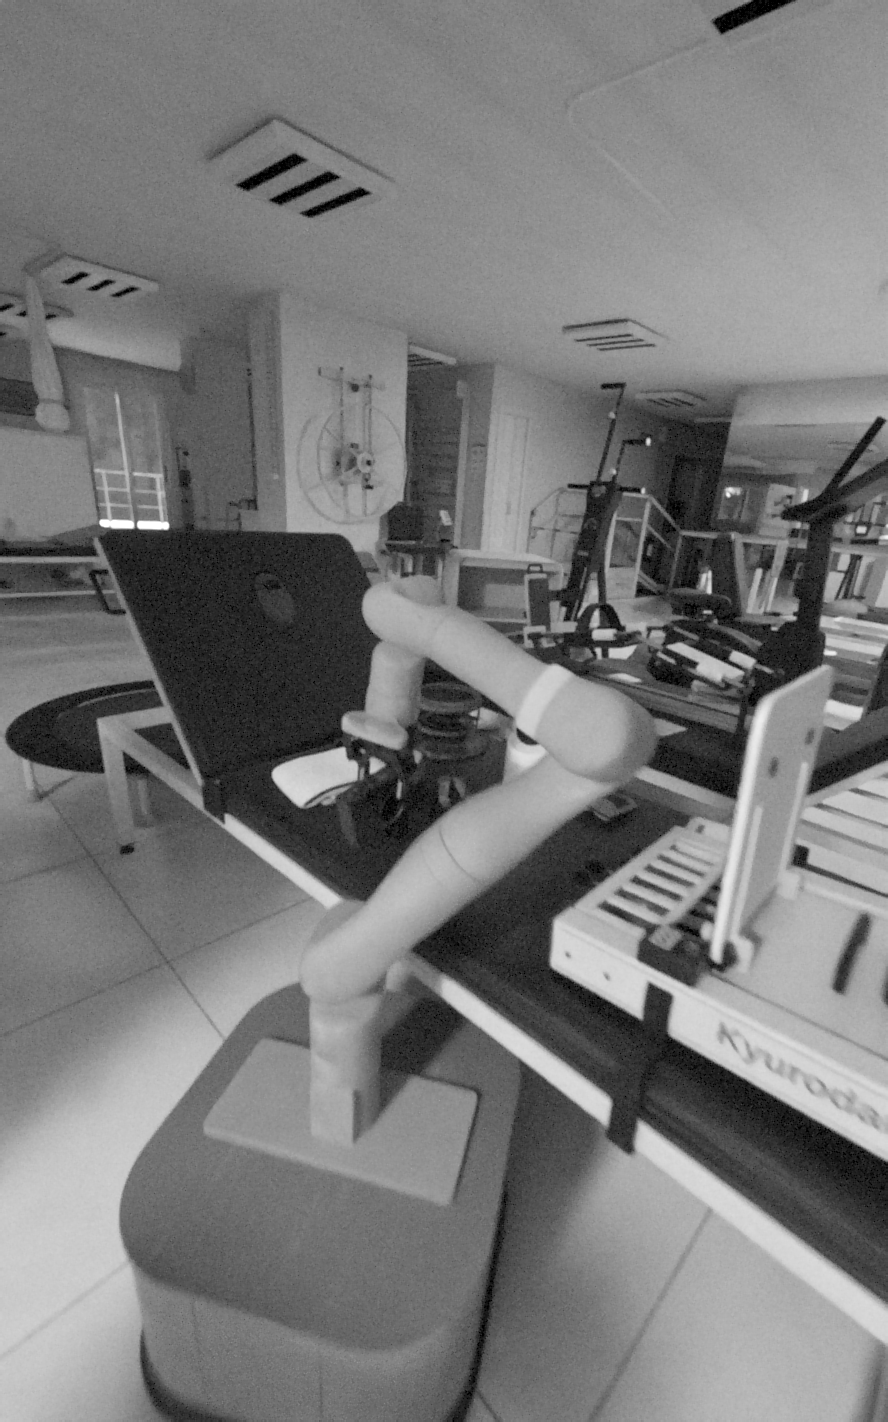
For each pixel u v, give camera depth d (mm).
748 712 2094
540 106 2229
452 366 6813
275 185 2854
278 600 1615
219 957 1513
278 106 2377
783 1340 905
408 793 986
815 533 2474
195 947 1537
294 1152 793
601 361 5950
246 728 1413
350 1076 772
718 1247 1012
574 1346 877
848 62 1890
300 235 3596
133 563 1407
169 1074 1210
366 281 4284
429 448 7323
